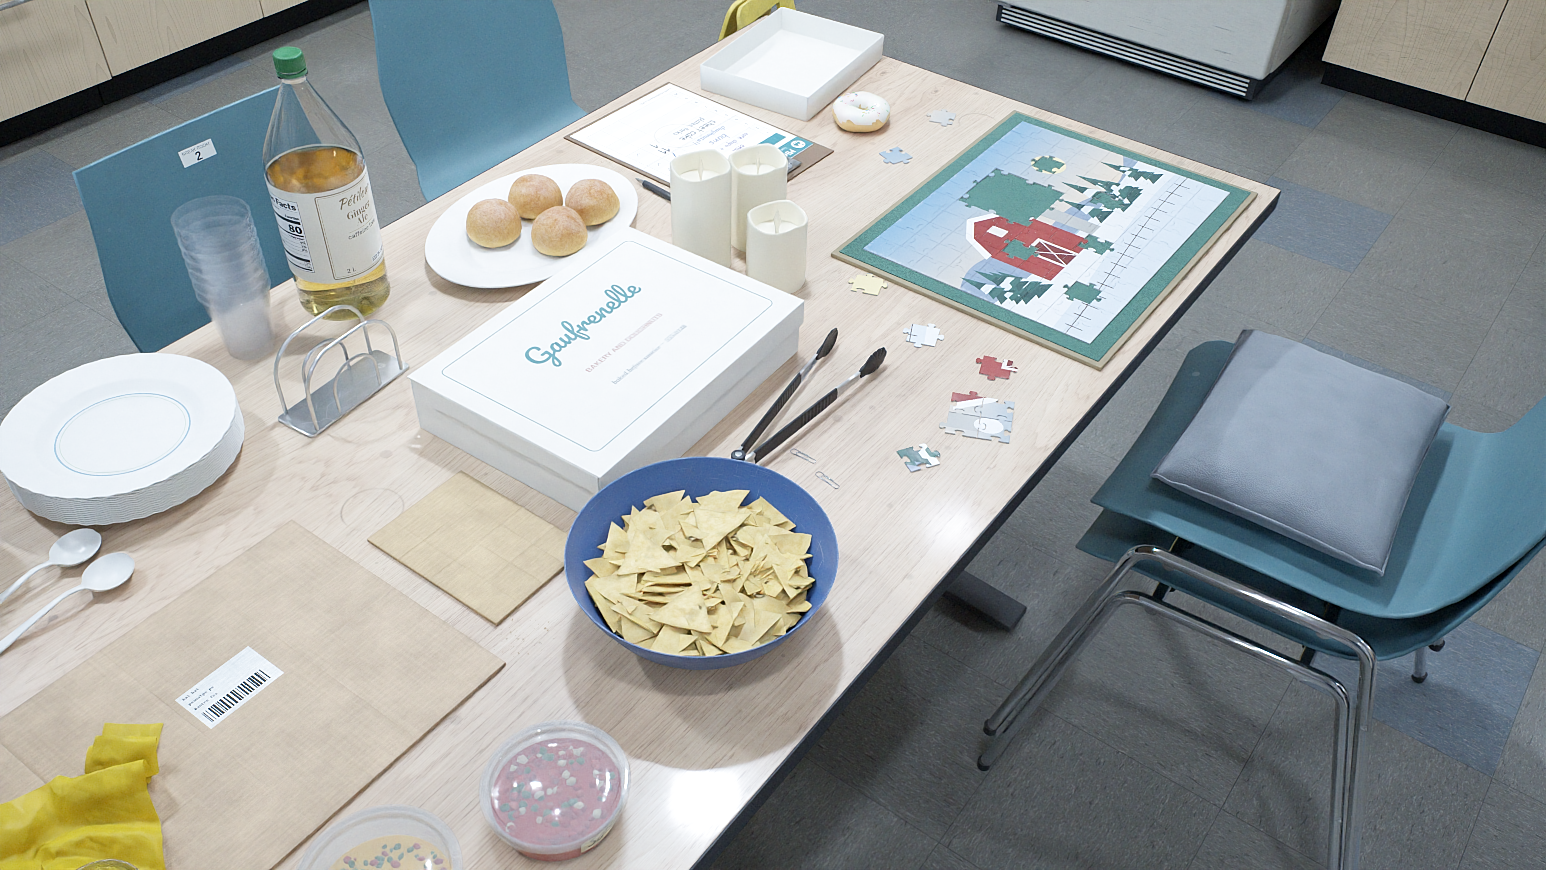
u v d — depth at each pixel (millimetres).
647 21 3897
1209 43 3524
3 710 1147
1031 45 3845
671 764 1121
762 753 1132
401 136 2277
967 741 2033
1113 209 1787
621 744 1135
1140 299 1633
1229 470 1593
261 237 1906
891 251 1694
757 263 1607
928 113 1985
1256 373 1712
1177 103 3601
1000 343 1571
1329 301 2928
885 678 2119
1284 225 3156
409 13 2225
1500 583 1436
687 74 2062
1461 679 2152
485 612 1234
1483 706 2113
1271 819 1948
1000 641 2182
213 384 1398
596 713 1158
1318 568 1592
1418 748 2050
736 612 1169
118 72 3320
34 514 1320
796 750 1139
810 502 1247
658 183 1820
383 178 3206
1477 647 2203
